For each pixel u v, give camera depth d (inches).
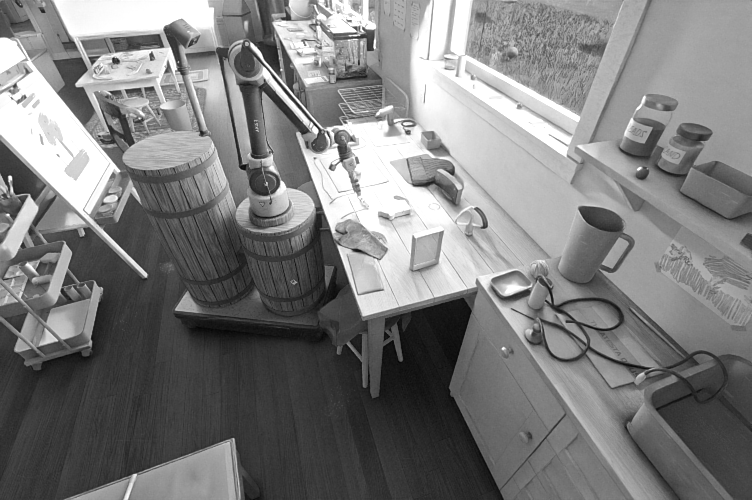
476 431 59.00
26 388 70.06
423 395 69.55
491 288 45.27
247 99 50.02
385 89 112.80
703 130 30.42
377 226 61.95
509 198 63.61
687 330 38.05
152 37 255.95
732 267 32.76
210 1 253.87
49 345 70.12
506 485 52.26
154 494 40.45
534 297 41.91
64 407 67.36
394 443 63.08
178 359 75.17
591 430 32.48
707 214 28.18
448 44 80.15
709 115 32.10
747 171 30.25
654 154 35.57
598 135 43.74
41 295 63.08
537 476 43.65
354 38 105.64
